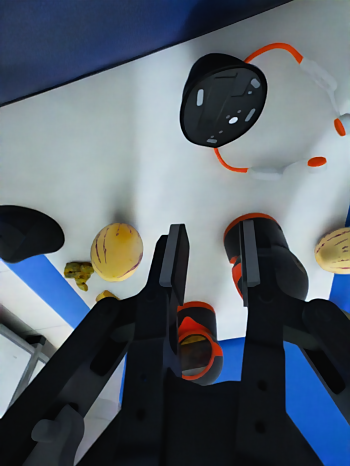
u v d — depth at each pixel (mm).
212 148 316
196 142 277
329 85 244
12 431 76
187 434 69
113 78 264
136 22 185
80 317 555
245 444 62
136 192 353
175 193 356
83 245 414
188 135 257
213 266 459
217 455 65
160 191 352
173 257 113
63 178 335
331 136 313
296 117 297
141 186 347
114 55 211
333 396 86
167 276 107
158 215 380
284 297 96
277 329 83
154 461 60
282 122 300
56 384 83
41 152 311
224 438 68
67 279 466
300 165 337
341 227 412
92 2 170
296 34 247
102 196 355
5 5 164
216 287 497
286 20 240
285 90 278
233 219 392
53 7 168
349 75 272
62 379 84
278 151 324
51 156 315
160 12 182
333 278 502
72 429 81
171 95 275
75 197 355
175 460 66
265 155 326
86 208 367
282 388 68
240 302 536
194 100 214
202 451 66
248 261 105
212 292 507
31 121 288
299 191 364
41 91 242
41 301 1575
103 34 189
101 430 438
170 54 252
